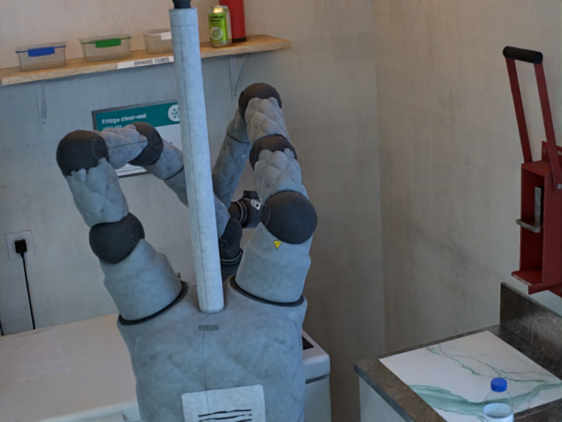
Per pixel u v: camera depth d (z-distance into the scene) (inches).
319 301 126.41
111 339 102.69
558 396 83.81
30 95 104.03
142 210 113.10
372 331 131.19
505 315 98.69
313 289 125.52
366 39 118.32
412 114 112.48
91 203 69.84
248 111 81.79
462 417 81.76
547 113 81.16
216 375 68.67
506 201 95.85
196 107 67.08
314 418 97.53
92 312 114.19
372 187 124.67
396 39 112.86
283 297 73.37
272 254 72.57
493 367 90.39
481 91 96.67
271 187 74.64
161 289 72.08
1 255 107.76
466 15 96.65
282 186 74.29
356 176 123.27
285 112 116.82
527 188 87.69
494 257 100.07
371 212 125.69
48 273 110.63
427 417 82.37
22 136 104.95
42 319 111.90
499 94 93.51
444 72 103.30
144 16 106.61
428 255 115.03
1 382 93.71
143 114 109.58
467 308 107.78
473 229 103.38
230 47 103.15
